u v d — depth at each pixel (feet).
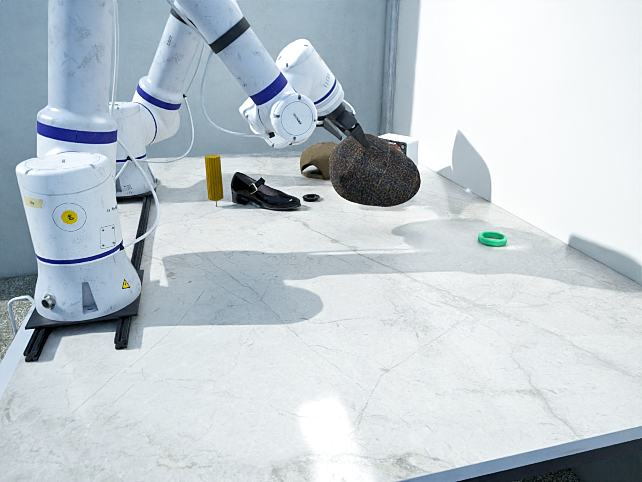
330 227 4.778
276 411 2.461
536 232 4.687
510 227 4.804
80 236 2.944
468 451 2.233
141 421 2.393
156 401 2.523
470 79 5.676
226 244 4.384
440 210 5.251
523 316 3.298
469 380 2.688
